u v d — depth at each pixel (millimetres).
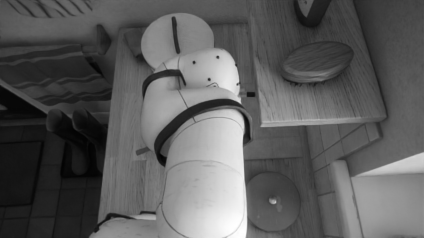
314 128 731
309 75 402
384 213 528
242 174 245
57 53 923
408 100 378
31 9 774
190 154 232
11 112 1677
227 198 205
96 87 1151
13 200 1591
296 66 404
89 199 1603
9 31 940
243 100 837
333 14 496
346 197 540
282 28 485
